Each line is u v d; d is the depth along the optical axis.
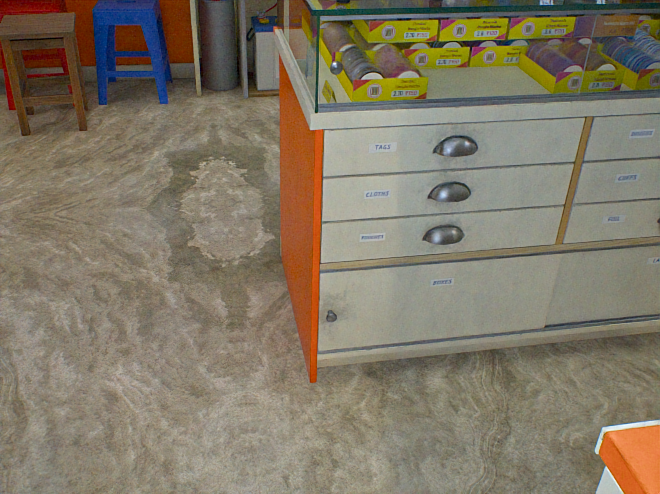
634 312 1.941
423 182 1.572
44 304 2.091
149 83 3.683
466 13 1.385
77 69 3.028
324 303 1.713
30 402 1.758
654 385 1.866
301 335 1.941
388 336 1.808
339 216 1.580
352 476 1.592
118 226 2.474
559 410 1.781
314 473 1.596
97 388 1.805
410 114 1.476
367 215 1.592
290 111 1.817
